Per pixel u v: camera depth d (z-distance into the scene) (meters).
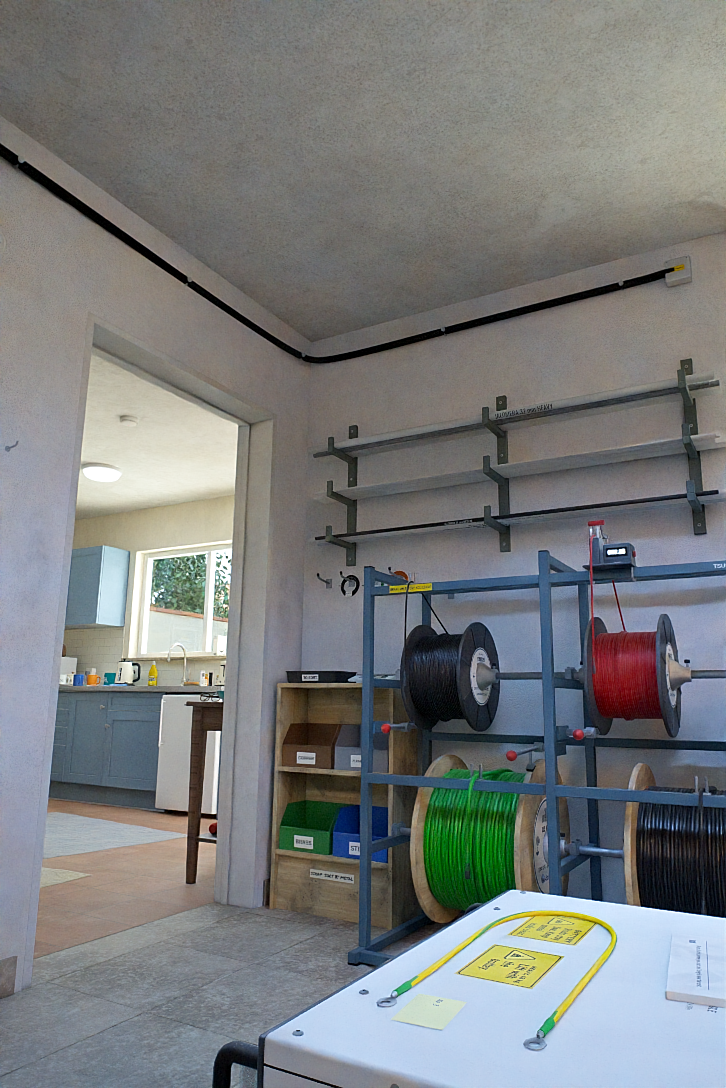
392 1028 0.464
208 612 6.523
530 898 0.784
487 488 3.103
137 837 4.477
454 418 3.244
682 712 2.576
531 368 3.105
